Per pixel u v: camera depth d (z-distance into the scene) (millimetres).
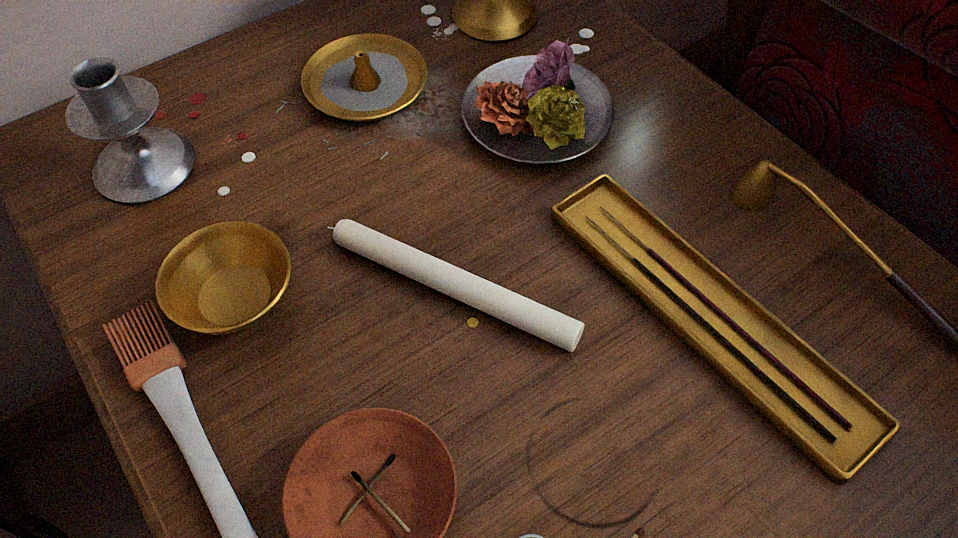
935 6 440
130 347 448
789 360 443
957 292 472
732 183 523
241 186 526
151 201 519
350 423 409
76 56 580
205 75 590
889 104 536
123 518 814
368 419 410
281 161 538
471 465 412
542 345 453
